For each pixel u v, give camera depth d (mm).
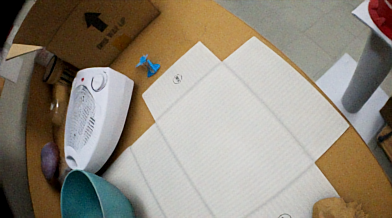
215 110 363
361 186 234
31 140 488
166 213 343
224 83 371
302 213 259
